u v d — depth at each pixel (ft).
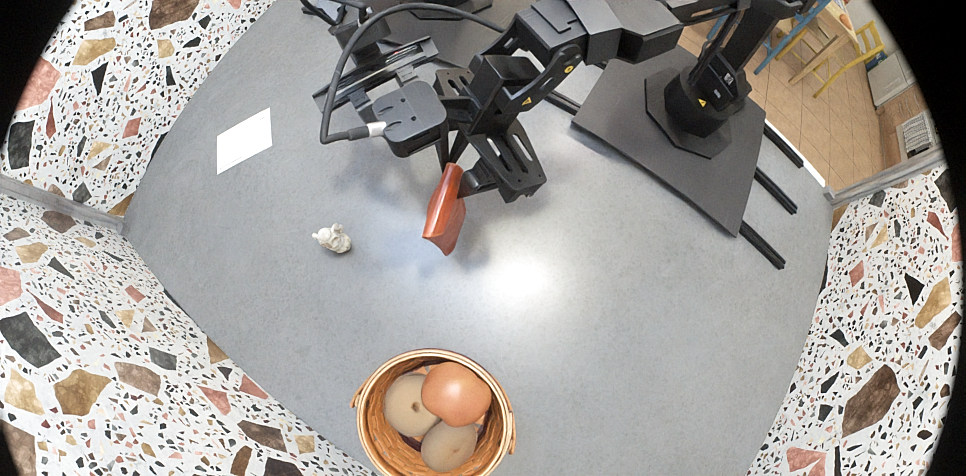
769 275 1.875
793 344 1.823
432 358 1.772
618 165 1.963
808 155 4.671
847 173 4.622
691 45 4.919
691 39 4.935
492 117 0.917
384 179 1.987
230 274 1.962
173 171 2.061
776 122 4.744
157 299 1.766
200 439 1.109
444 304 1.912
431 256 1.937
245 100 2.090
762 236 1.901
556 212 1.944
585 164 1.967
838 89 4.853
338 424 1.863
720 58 1.313
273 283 1.948
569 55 0.709
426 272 1.930
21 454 0.268
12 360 0.412
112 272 1.502
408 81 1.167
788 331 1.834
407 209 1.966
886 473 0.646
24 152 0.753
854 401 1.130
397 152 0.828
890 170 1.130
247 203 2.003
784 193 1.858
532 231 1.937
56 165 1.121
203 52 1.938
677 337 1.861
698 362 1.843
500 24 1.991
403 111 0.786
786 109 4.774
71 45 0.721
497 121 0.950
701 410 1.813
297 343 1.911
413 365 1.786
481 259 1.929
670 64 1.943
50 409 0.500
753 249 1.895
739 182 1.851
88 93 1.118
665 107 1.869
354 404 1.510
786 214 1.911
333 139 0.726
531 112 2.007
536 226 1.939
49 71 0.655
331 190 1.990
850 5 3.718
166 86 1.810
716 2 0.632
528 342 1.883
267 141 2.036
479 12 2.007
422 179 1.980
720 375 1.829
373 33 0.854
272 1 2.180
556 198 1.951
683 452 1.792
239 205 2.004
